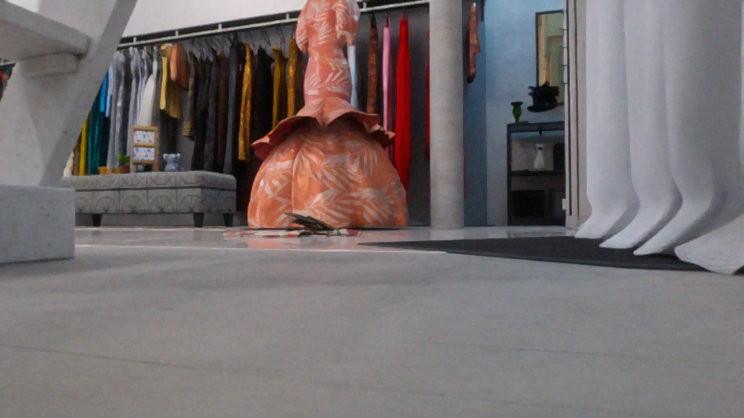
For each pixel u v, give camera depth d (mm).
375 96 4915
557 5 4952
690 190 808
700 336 294
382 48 5518
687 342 280
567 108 3588
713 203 764
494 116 5129
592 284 531
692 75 792
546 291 482
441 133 3498
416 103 5388
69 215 903
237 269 705
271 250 1136
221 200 4413
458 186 3499
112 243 1443
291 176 3155
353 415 179
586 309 385
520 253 912
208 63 5731
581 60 3231
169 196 4222
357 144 3262
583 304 408
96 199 4473
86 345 278
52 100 888
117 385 211
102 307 400
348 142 3247
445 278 592
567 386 208
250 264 784
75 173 6279
